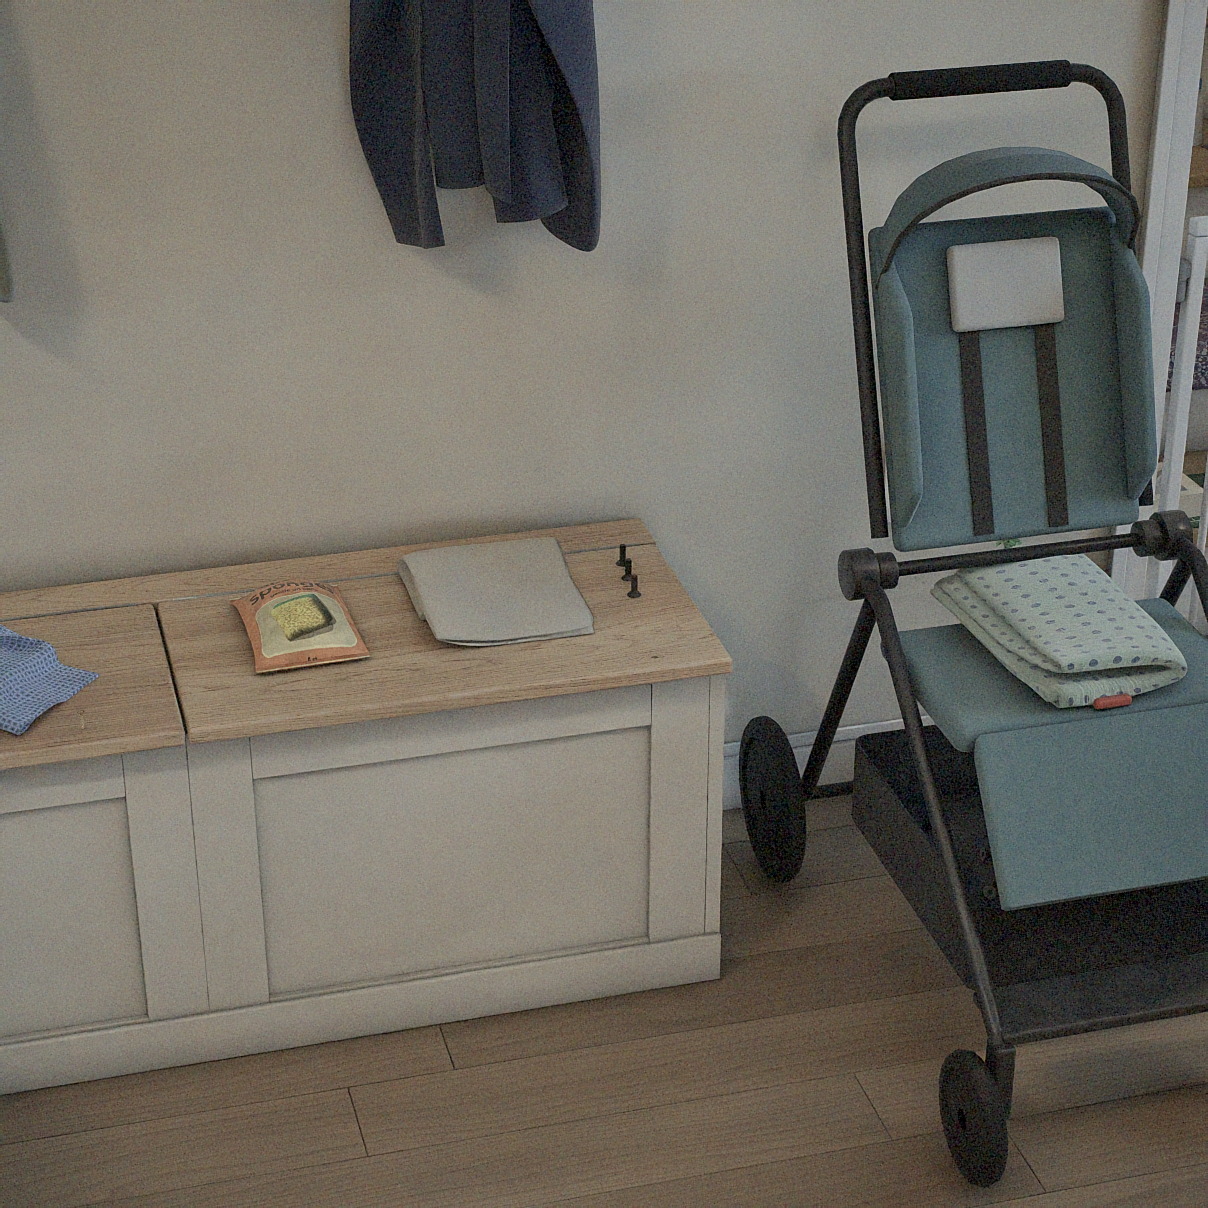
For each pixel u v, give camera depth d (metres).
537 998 3.025
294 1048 2.964
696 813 2.976
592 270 3.044
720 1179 2.754
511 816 2.919
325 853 2.874
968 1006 3.035
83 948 2.846
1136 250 3.230
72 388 2.937
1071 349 2.973
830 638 3.370
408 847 2.900
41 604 2.977
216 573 3.050
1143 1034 2.985
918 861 2.935
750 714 3.390
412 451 3.087
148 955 2.863
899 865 3.000
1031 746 2.758
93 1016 2.889
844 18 2.986
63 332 2.905
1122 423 2.997
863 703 3.431
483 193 2.964
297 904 2.895
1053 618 2.875
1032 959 2.825
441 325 3.024
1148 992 2.756
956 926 2.840
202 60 2.808
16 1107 2.867
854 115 2.894
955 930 2.844
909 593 3.372
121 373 2.945
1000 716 2.775
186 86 2.816
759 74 2.989
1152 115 3.150
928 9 3.009
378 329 3.005
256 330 2.965
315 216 2.923
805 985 3.074
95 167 2.830
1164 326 3.281
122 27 2.769
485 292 3.020
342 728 2.799
